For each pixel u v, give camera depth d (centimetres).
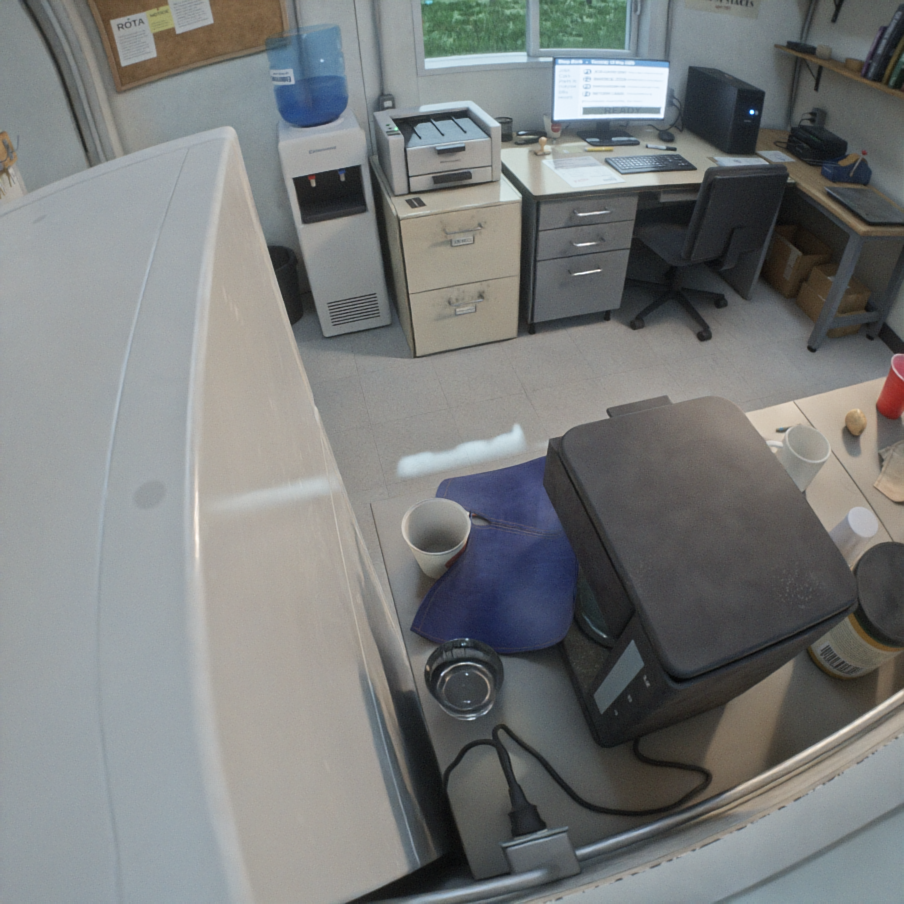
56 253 33.4
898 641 54.9
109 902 10.6
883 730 43.6
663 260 293.0
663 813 59.3
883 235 187.8
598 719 61.8
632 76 206.9
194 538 18.6
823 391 227.1
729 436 54.0
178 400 22.7
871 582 60.6
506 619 77.8
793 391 227.5
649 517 48.6
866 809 31.7
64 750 13.3
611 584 48.5
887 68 166.5
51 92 150.7
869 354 242.7
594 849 45.4
